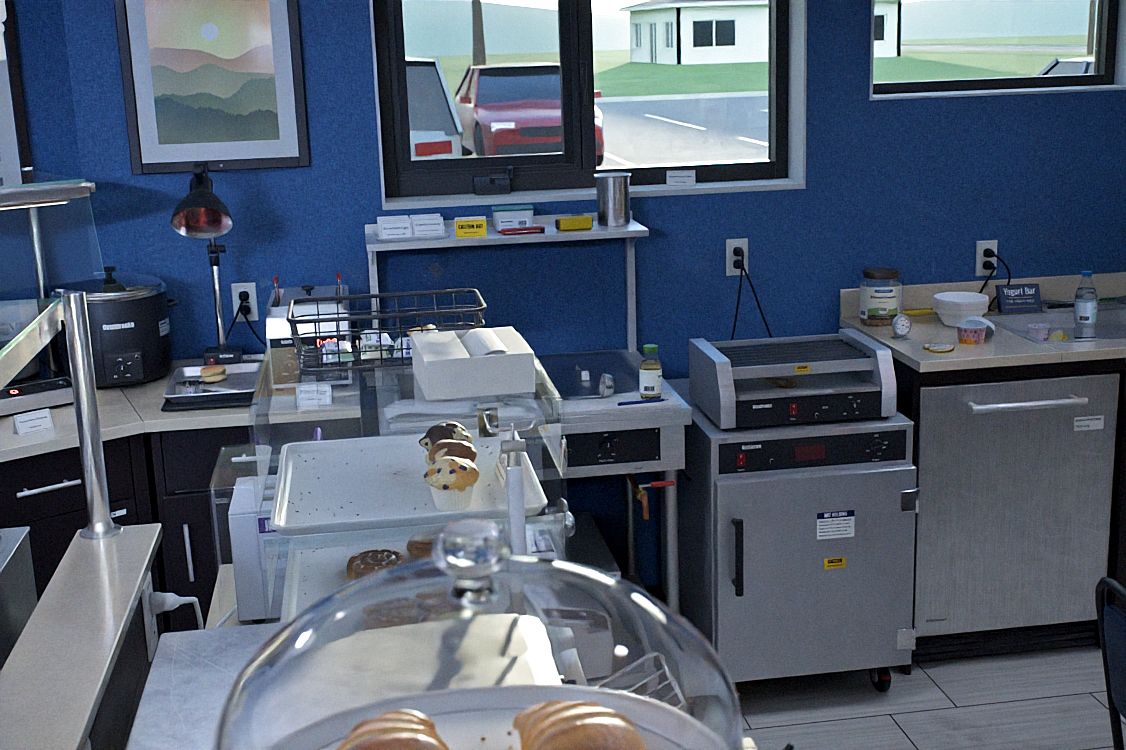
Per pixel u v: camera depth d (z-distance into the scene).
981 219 4.423
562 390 3.818
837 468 3.747
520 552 1.674
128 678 1.815
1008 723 3.772
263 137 4.013
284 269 4.121
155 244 4.048
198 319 4.116
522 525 1.670
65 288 3.755
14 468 3.304
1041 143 4.396
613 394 3.718
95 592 1.797
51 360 3.930
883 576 3.796
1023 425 3.951
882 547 3.775
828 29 4.207
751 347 3.982
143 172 3.974
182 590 3.582
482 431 1.694
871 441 3.743
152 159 3.980
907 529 3.775
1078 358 3.873
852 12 4.207
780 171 4.440
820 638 3.810
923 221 4.395
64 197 3.415
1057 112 4.380
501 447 1.655
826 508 3.723
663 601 4.546
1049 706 3.858
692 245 4.297
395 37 4.195
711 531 3.737
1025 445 3.966
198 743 1.101
